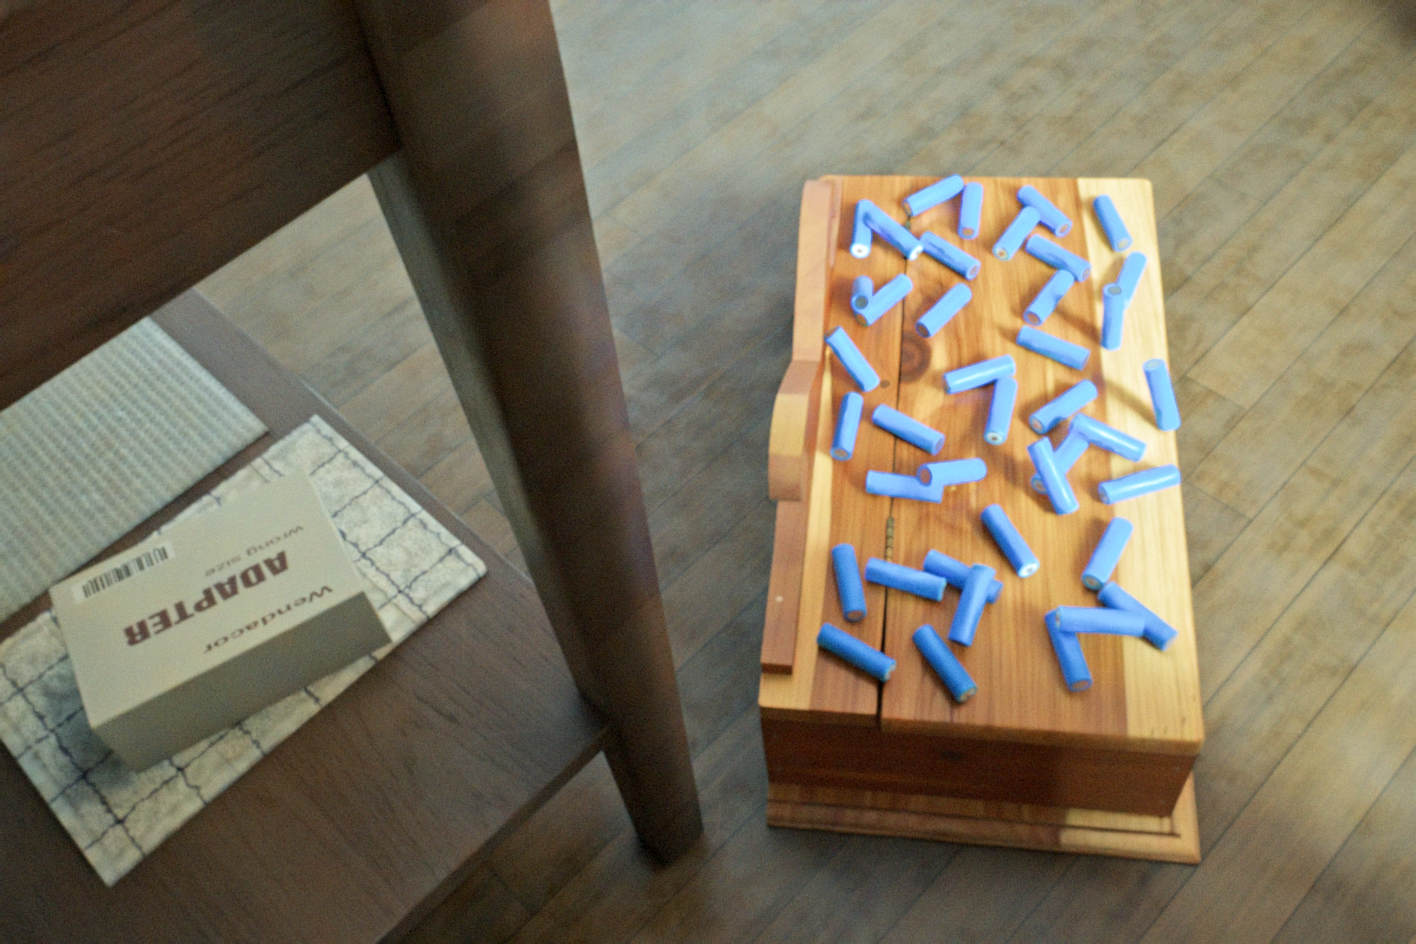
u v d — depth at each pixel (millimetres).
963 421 911
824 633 806
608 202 1270
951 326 964
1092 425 864
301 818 700
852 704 791
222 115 356
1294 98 1262
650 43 1417
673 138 1318
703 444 1081
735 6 1442
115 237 352
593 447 540
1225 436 1034
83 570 813
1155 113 1269
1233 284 1128
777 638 807
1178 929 815
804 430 805
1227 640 929
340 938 659
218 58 346
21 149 322
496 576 780
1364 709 889
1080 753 788
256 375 898
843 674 804
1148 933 816
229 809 707
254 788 713
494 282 443
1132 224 1008
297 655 719
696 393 1115
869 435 911
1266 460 1017
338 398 1152
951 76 1333
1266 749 879
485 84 394
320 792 708
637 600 639
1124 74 1308
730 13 1435
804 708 793
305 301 1230
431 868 676
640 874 870
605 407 531
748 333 1150
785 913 845
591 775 916
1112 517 852
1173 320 1111
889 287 974
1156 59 1317
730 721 930
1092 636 802
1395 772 861
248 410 880
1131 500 858
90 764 727
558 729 716
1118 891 833
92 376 908
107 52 324
